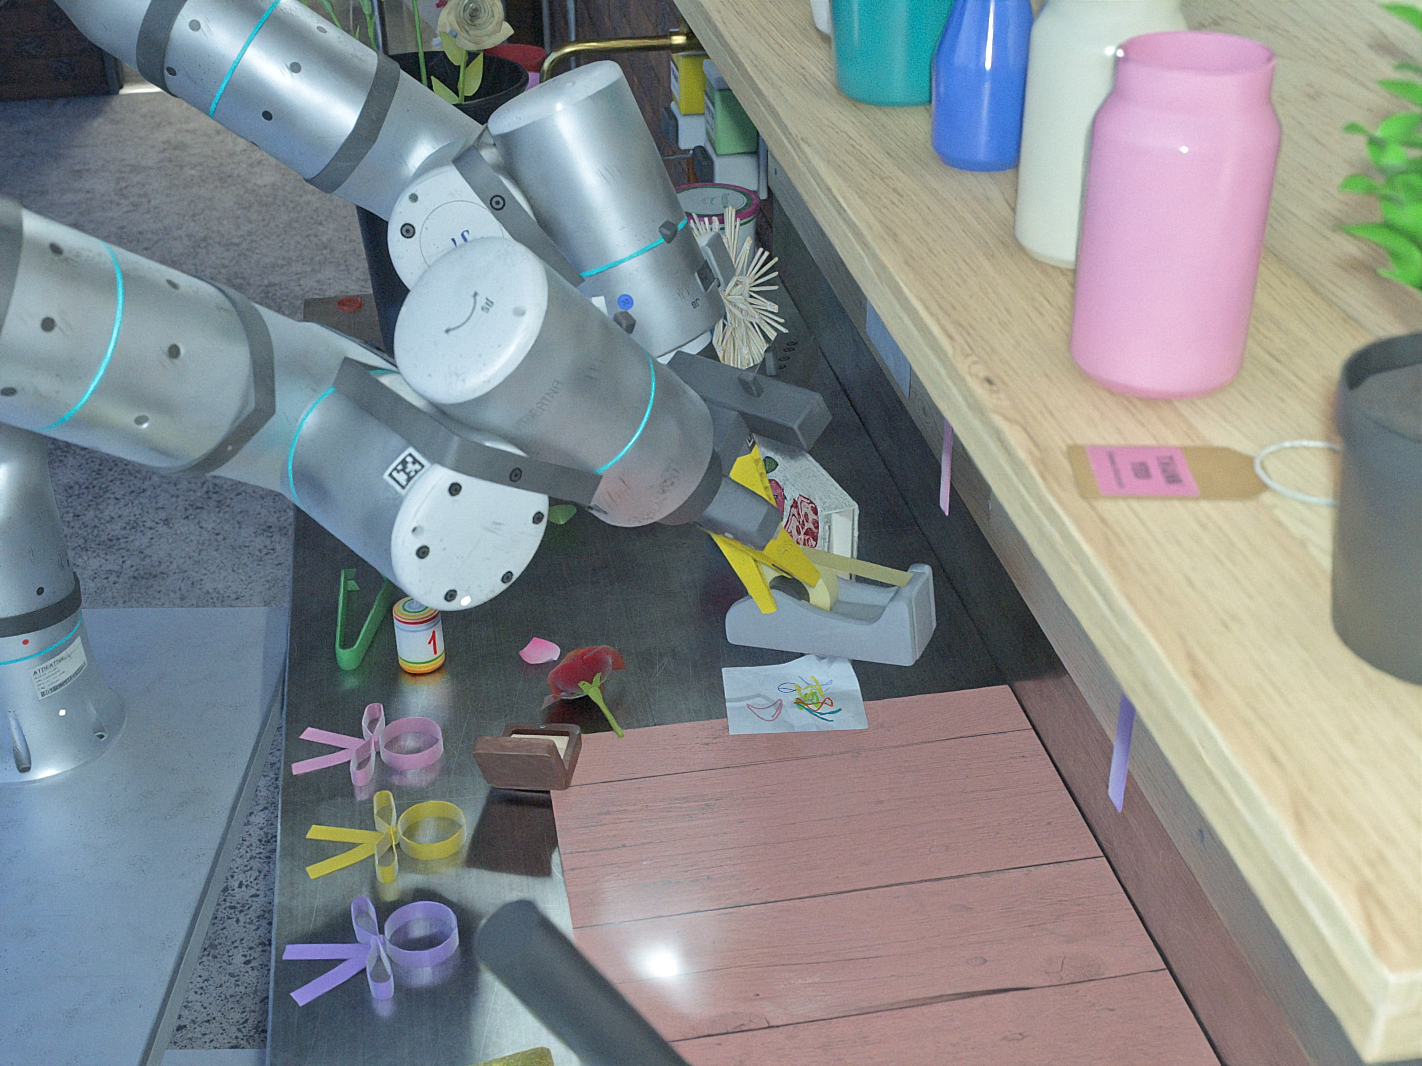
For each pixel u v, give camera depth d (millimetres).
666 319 1172
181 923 1392
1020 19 991
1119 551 662
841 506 1396
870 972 1181
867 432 1865
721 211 2104
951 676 1478
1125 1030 1134
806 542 1430
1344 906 479
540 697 1457
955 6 1001
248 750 1584
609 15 3892
